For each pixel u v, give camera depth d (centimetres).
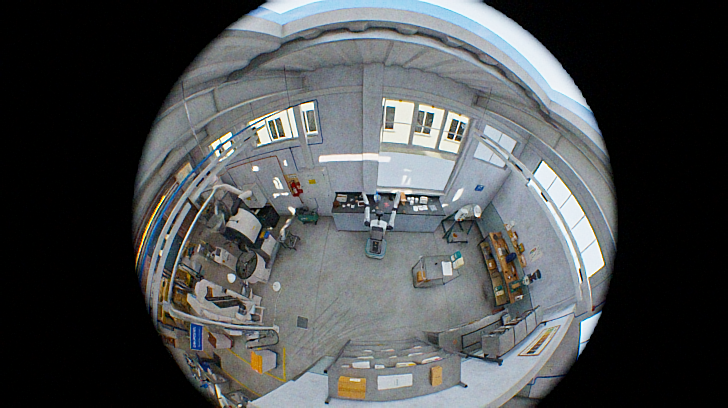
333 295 281.3
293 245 327.3
